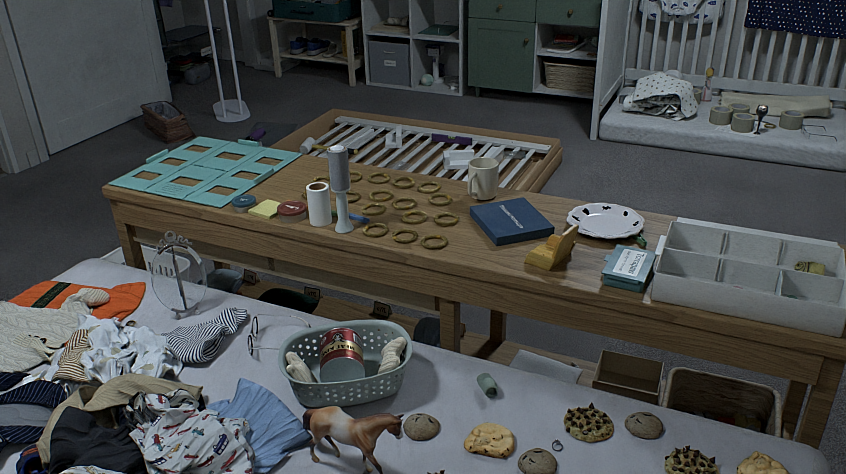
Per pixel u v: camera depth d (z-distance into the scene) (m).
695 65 4.601
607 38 4.096
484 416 1.491
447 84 5.279
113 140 4.515
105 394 1.465
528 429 1.456
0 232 3.492
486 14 4.724
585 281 1.628
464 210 1.944
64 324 1.769
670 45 4.610
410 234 1.836
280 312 1.830
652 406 1.510
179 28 5.831
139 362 1.585
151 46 4.847
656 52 4.808
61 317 1.784
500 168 3.777
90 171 4.104
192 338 1.706
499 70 4.858
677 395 1.985
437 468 1.373
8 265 3.219
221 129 4.638
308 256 1.907
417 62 5.204
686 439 1.422
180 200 2.039
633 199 3.635
